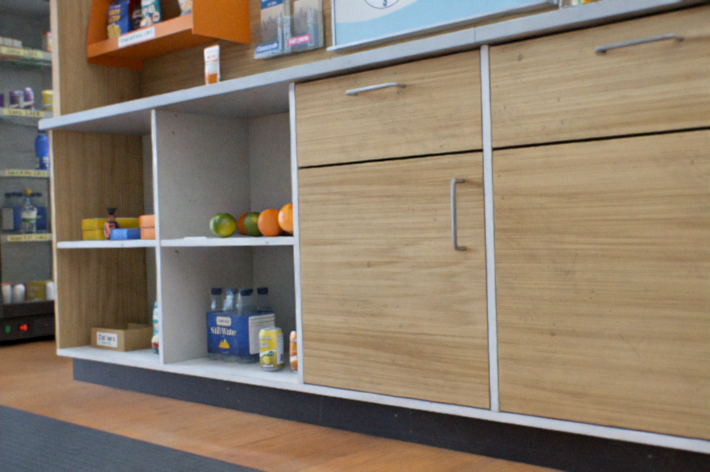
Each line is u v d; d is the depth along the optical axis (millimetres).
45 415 2344
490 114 1720
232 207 2691
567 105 1604
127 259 3086
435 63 1805
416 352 1861
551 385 1643
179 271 2536
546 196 1639
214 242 2321
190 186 2571
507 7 2022
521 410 1689
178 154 2540
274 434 2047
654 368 1506
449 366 1803
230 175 2687
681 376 1475
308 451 1881
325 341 2045
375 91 1918
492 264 1725
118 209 3062
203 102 2378
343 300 2002
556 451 1685
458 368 1788
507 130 1692
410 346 1872
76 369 2890
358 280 1969
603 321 1568
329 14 2476
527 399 1679
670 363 1487
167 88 3008
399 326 1891
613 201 1548
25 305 3876
